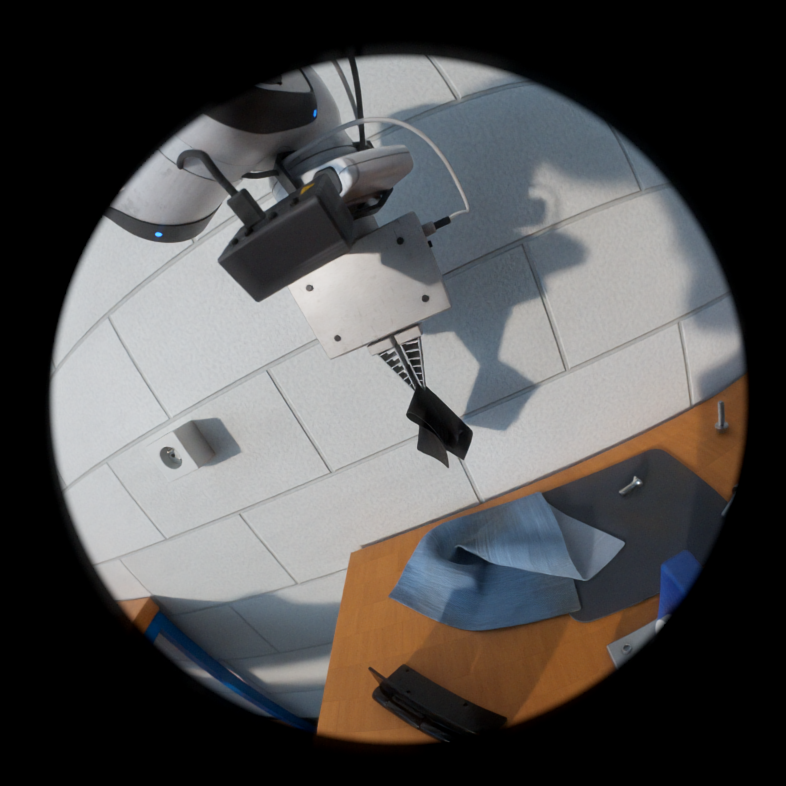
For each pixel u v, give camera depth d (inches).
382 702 10.23
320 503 20.20
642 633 8.34
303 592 23.00
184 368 17.36
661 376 17.23
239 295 16.06
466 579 13.92
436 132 13.50
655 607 9.23
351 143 9.01
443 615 13.40
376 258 10.07
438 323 16.47
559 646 9.99
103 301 16.02
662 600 5.91
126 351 17.02
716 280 15.21
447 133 13.51
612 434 18.46
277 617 24.14
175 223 8.42
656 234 14.67
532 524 15.26
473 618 12.65
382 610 15.23
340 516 20.52
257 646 25.77
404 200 14.57
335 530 20.90
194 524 21.06
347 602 16.71
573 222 14.71
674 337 16.46
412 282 10.32
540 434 18.48
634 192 14.02
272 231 5.51
